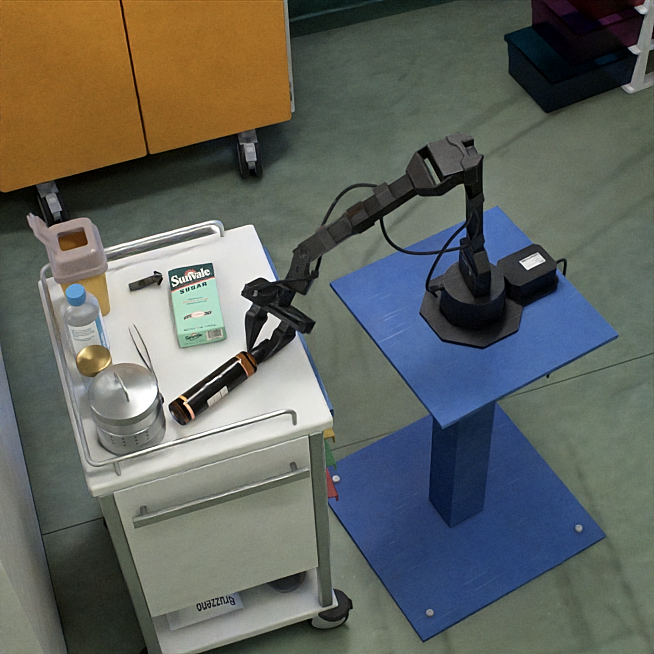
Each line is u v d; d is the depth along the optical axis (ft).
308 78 14.137
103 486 7.444
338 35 14.612
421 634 9.806
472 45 14.416
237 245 8.615
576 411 11.145
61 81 11.498
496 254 8.937
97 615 10.053
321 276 12.254
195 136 12.498
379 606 10.024
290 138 13.516
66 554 10.415
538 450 10.901
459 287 8.396
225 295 8.335
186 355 8.030
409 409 11.226
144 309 8.284
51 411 11.348
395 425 11.123
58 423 11.262
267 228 12.685
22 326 11.993
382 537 10.367
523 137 13.405
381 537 10.367
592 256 12.298
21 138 11.821
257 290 7.473
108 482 7.450
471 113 13.673
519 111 13.670
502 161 13.182
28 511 9.634
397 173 13.119
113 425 7.294
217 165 13.292
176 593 8.593
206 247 8.614
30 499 10.128
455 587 10.053
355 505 10.569
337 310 11.977
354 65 14.254
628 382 11.323
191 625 9.380
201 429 7.665
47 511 10.685
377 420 11.163
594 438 10.957
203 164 13.310
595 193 12.842
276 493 8.077
